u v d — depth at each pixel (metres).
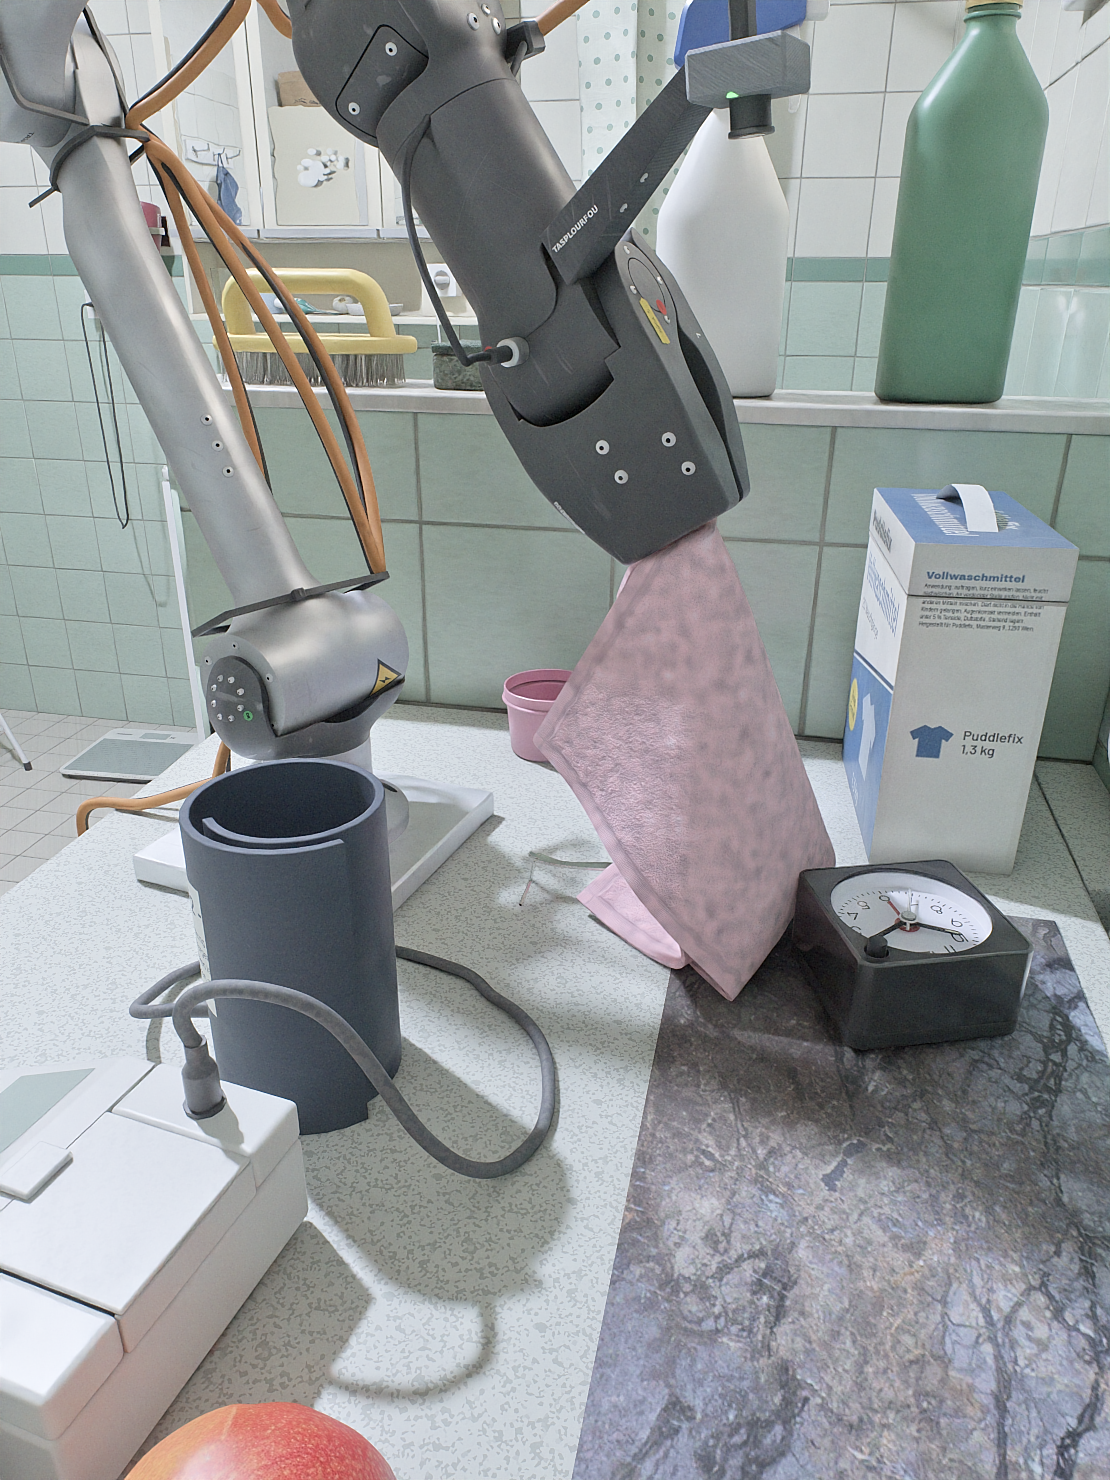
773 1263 0.381
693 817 0.496
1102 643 0.748
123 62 2.427
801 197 2.242
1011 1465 0.317
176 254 2.575
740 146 0.702
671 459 0.449
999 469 0.718
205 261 2.500
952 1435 0.325
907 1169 0.422
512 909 0.597
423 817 0.663
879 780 0.625
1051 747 0.785
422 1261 0.384
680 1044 0.489
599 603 0.816
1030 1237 0.392
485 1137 0.439
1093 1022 0.506
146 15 2.377
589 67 1.941
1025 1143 0.435
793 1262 0.381
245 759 0.780
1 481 2.925
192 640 0.907
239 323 0.827
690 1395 0.336
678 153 0.408
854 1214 0.401
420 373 2.561
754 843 0.503
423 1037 0.496
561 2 0.451
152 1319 0.314
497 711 0.880
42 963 0.548
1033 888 0.622
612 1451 0.319
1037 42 1.241
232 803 0.450
